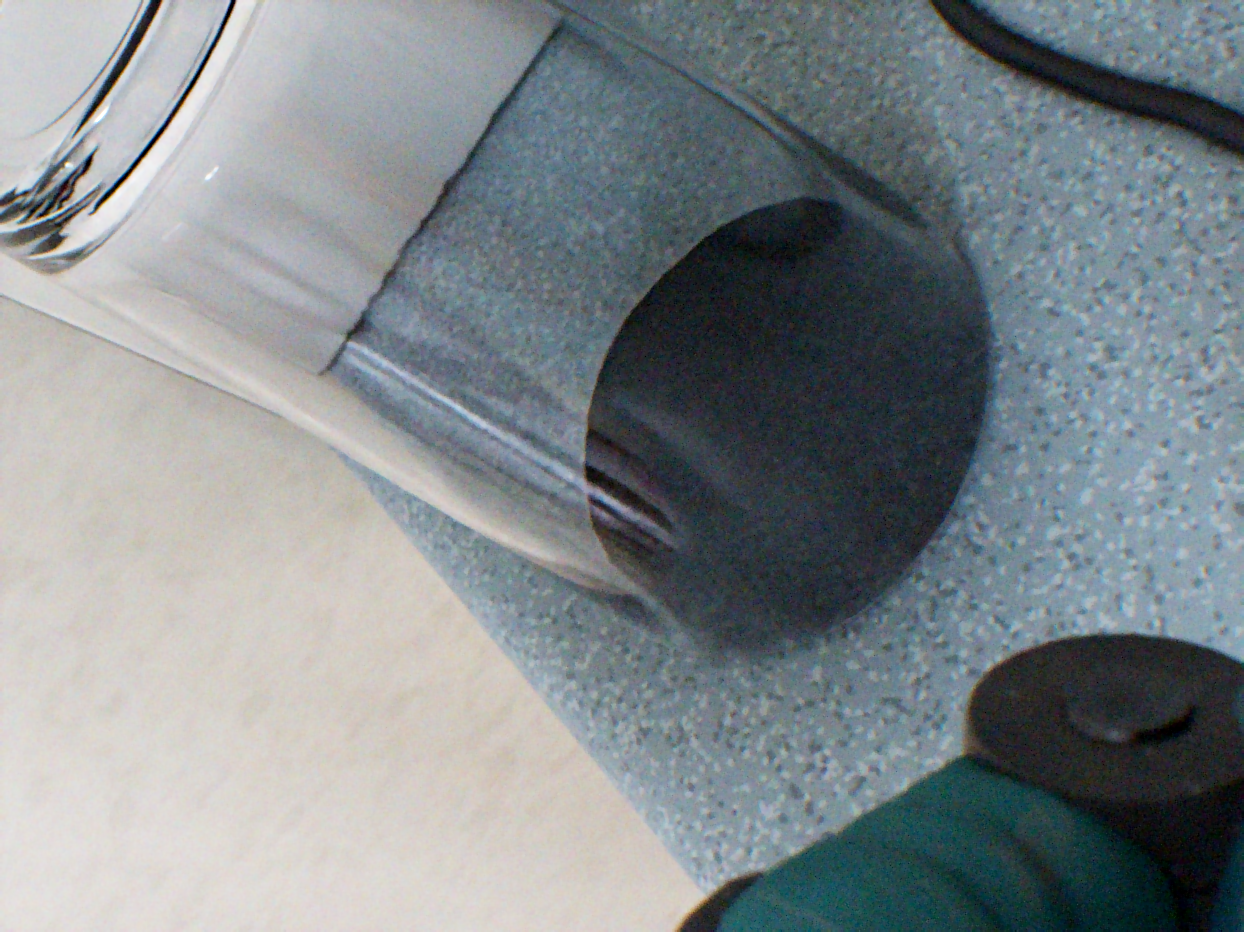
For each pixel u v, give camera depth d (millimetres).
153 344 351
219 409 378
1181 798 55
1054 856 56
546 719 487
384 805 481
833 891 57
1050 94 239
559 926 555
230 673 427
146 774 436
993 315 239
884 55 268
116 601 399
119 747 427
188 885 468
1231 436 202
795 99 283
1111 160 227
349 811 476
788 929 57
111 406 367
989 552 230
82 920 460
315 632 430
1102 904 55
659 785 269
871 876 57
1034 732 62
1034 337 232
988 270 242
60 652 401
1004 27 244
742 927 59
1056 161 235
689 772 264
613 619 286
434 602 441
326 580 421
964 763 63
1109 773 58
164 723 428
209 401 376
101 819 439
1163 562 206
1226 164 210
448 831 500
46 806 429
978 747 63
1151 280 217
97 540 386
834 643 248
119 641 406
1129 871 56
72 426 366
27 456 366
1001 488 231
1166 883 57
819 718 247
